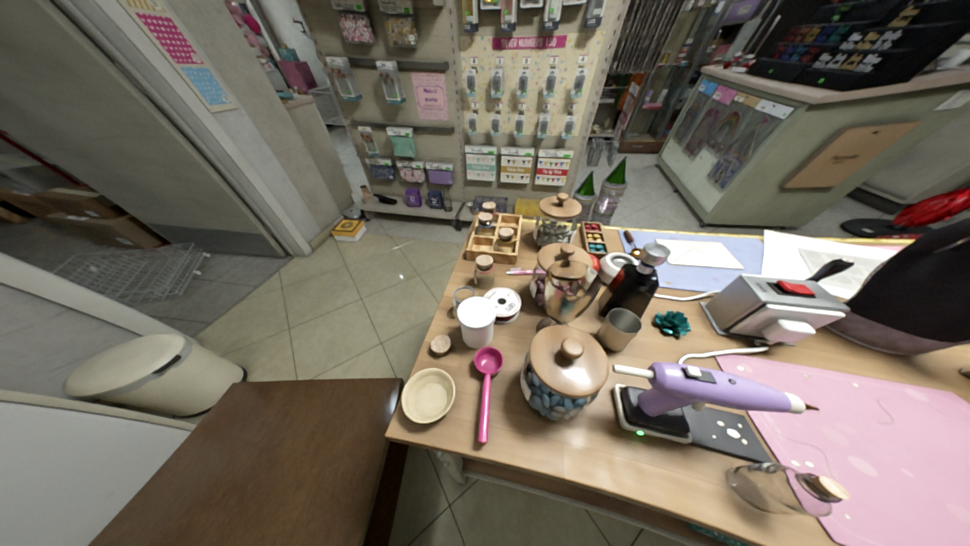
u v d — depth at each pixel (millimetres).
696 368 305
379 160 2222
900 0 1733
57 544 893
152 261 2080
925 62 1586
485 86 1769
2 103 1539
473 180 2263
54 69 1378
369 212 2512
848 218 2380
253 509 702
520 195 2281
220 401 890
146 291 1731
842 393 446
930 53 1568
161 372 1088
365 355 1477
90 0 1209
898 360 492
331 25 1736
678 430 372
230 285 1895
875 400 441
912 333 471
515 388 443
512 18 1466
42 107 1515
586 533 973
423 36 1665
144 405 1139
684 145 2852
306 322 1651
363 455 764
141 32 1294
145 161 1637
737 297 496
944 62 1713
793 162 1929
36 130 1612
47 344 1170
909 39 1597
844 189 2016
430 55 1718
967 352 507
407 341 1540
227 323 1657
